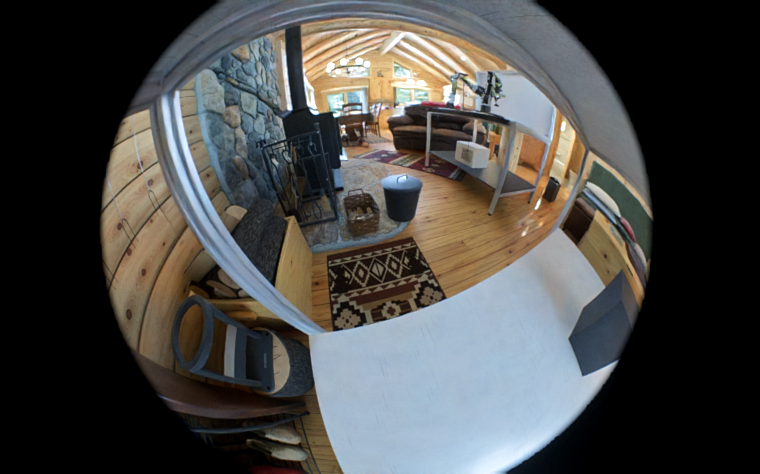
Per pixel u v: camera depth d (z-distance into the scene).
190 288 0.303
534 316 0.330
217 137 0.495
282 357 0.334
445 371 0.292
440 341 0.366
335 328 0.606
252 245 0.424
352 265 0.880
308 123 1.013
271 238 0.565
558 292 0.351
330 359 0.343
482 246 0.915
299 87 0.939
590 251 0.384
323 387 0.272
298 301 0.541
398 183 0.955
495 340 0.323
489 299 0.438
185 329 0.207
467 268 0.805
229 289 0.356
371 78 4.719
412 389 0.266
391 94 5.361
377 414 0.213
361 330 0.417
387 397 0.254
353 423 0.188
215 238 0.135
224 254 0.149
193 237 0.410
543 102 0.628
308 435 0.191
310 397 0.350
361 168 1.957
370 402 0.243
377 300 0.711
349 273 0.839
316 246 0.959
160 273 0.177
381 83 4.936
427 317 0.433
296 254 0.661
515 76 0.745
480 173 1.308
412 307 0.669
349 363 0.336
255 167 1.006
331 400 0.242
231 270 0.173
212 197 0.589
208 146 0.479
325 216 1.188
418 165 2.078
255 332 0.346
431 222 1.136
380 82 4.899
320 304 0.706
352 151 2.967
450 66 3.635
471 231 1.032
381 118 5.788
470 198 1.376
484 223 1.089
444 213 1.211
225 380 0.127
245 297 0.398
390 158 2.377
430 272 0.808
